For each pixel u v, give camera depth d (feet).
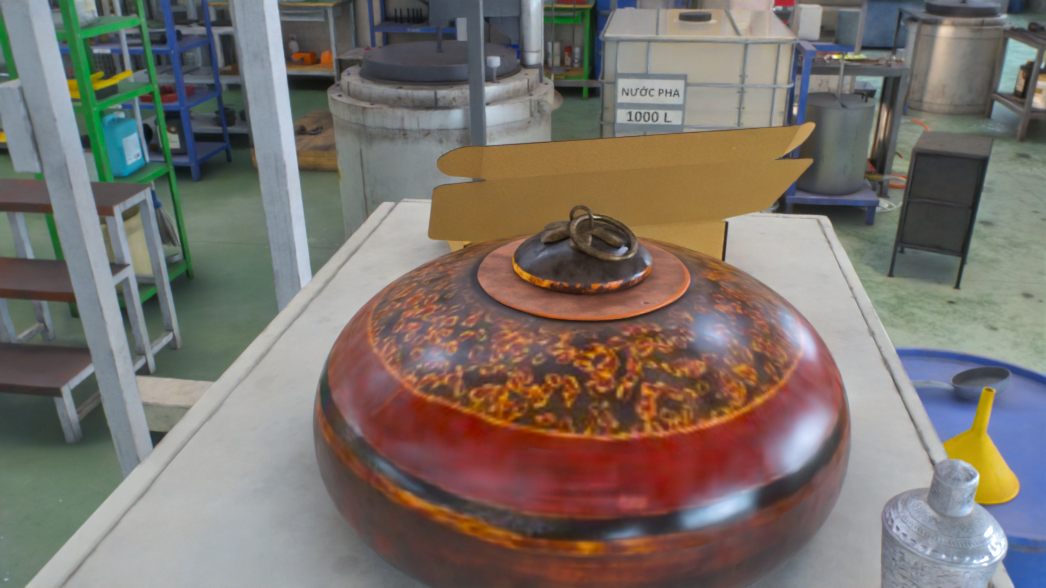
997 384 5.006
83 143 19.113
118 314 6.334
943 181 12.842
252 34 5.106
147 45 12.276
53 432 9.867
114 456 9.430
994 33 22.962
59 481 9.023
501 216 2.182
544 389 1.206
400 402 1.258
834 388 1.370
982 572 1.056
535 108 12.940
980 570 1.053
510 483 1.142
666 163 2.043
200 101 18.672
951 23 23.261
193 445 1.690
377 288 2.371
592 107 25.136
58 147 5.629
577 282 1.349
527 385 1.214
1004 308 12.635
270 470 1.614
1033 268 13.990
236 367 2.000
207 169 19.635
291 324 2.212
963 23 23.119
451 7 13.294
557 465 1.141
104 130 12.126
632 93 14.048
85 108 11.137
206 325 12.354
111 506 1.539
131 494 1.571
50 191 5.782
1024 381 5.331
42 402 10.468
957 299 12.933
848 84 23.175
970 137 13.335
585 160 1.971
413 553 1.209
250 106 5.303
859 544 1.414
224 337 12.007
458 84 12.621
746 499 1.166
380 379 1.309
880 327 2.129
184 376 11.023
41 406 10.384
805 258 2.542
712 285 1.444
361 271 2.481
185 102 18.053
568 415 1.176
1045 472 4.482
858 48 20.730
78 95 11.697
